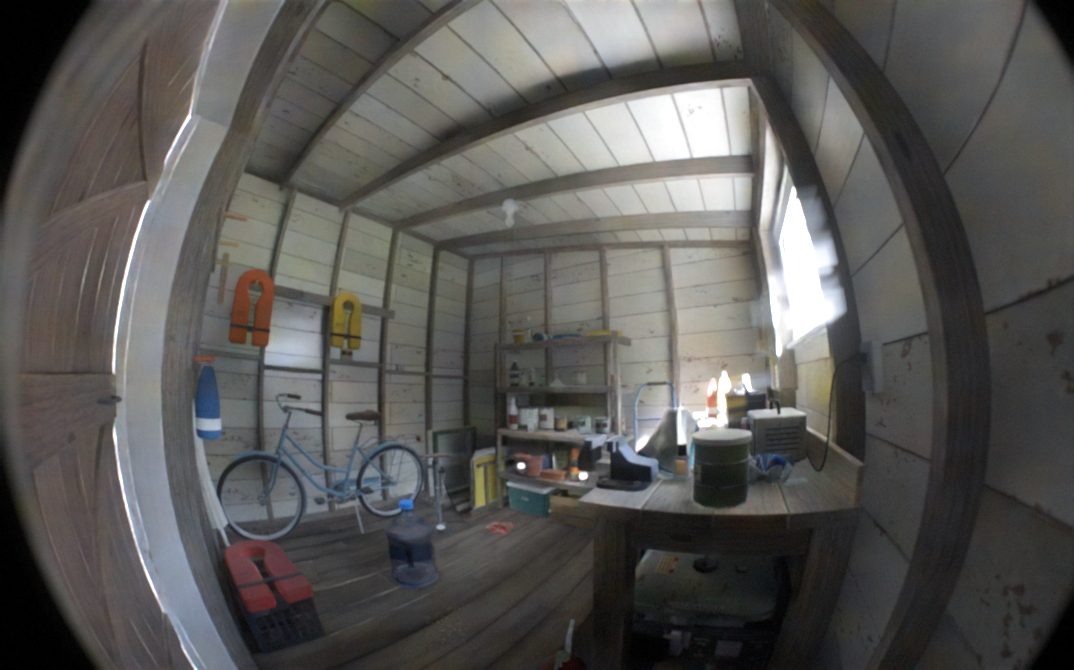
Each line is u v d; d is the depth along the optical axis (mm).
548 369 2990
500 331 3341
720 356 2327
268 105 935
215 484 1203
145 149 206
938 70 104
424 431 3028
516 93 1143
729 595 663
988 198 112
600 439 861
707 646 602
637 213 2176
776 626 781
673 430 927
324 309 2240
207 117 467
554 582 1468
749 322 2238
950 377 182
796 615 399
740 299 2292
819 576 402
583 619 1128
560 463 2620
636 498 674
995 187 94
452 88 1107
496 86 1101
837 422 593
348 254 2454
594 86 1045
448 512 2445
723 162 1334
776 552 484
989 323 146
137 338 357
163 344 451
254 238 1673
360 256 2565
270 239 1798
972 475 136
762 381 2130
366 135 1414
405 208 2472
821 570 404
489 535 2065
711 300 2410
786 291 1453
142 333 375
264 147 1332
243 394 1555
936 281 201
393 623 950
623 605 600
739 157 1294
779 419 789
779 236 1400
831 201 647
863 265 539
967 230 168
